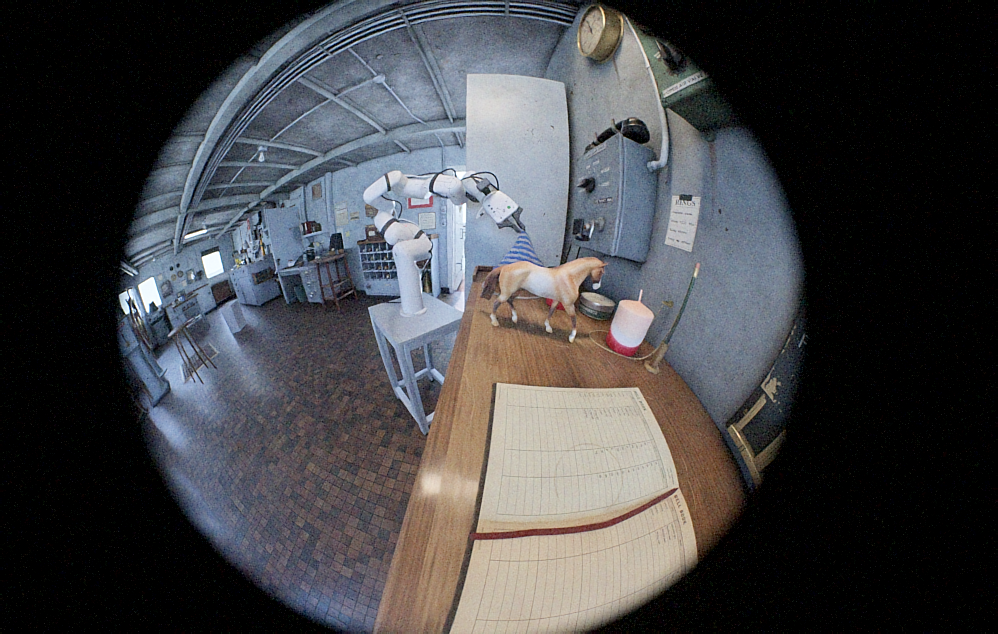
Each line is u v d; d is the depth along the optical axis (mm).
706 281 132
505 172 627
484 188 481
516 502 90
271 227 1961
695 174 93
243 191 1207
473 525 77
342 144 1338
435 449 140
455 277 2980
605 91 184
